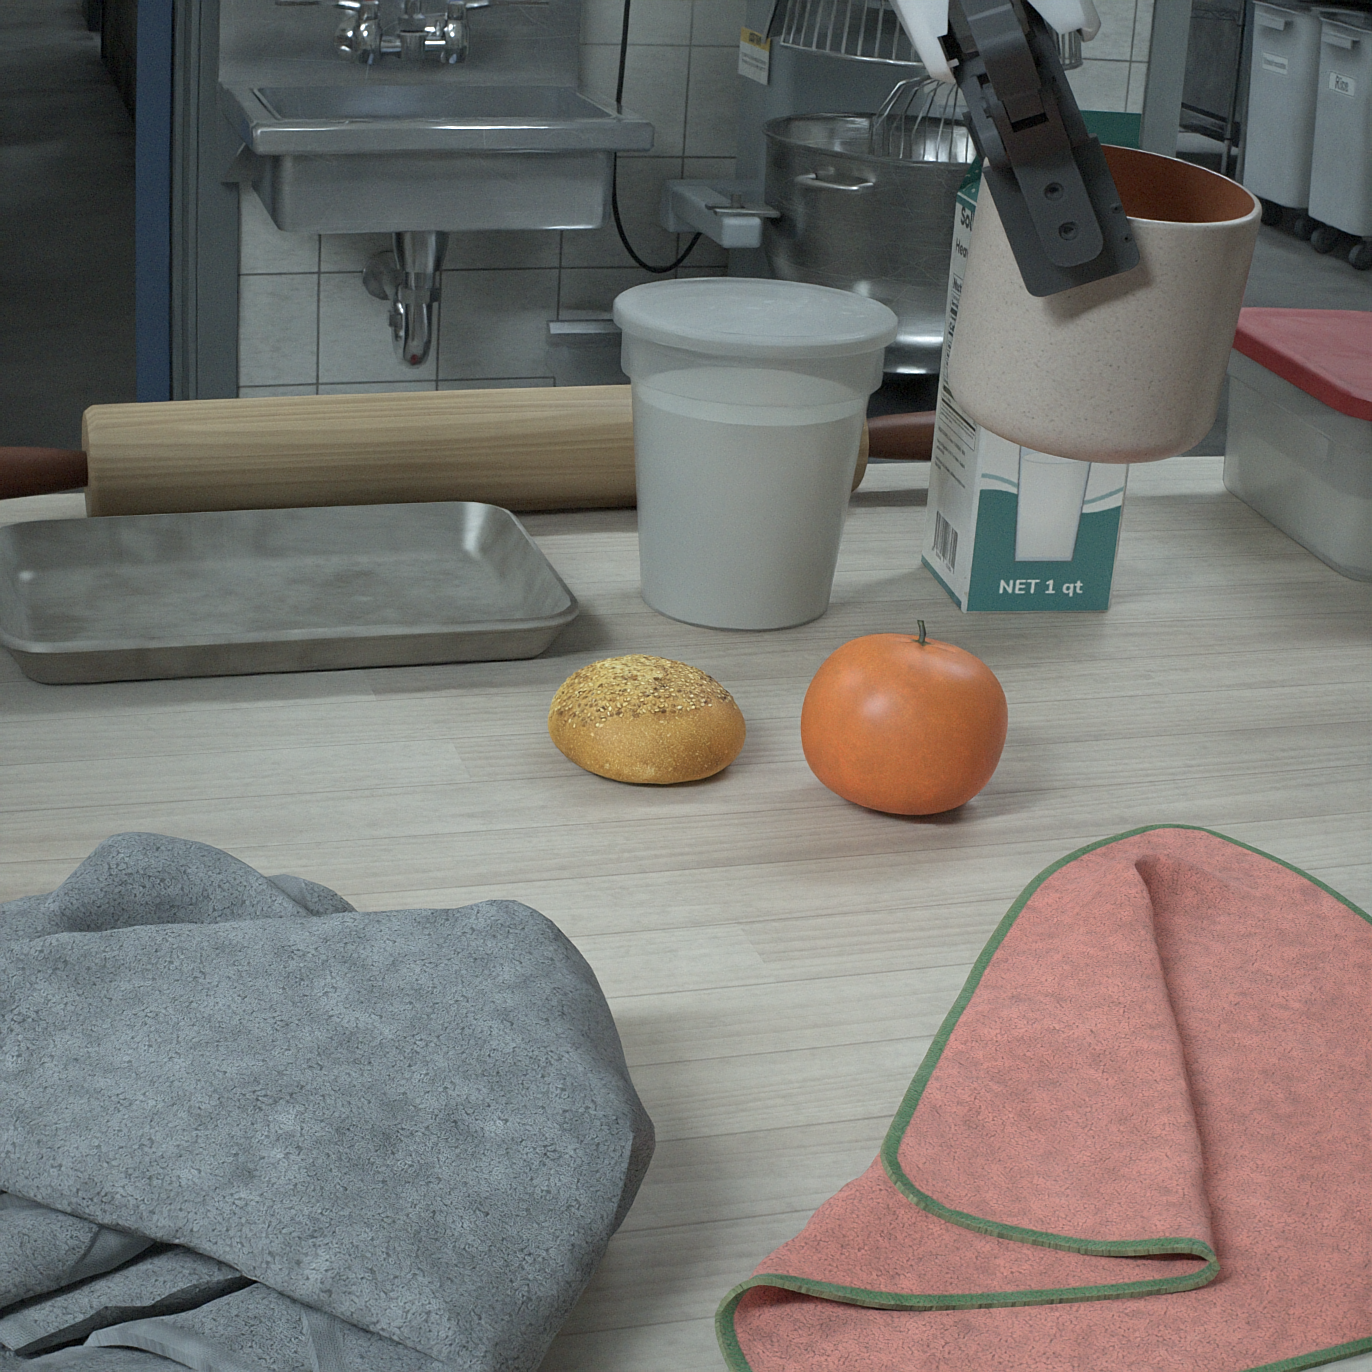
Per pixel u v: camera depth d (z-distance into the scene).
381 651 0.992
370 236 2.952
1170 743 0.975
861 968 0.786
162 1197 0.553
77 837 0.841
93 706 0.950
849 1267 0.614
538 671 1.010
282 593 1.078
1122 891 0.805
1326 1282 0.626
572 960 0.669
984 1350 0.595
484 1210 0.570
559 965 0.659
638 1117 0.609
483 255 3.003
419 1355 0.541
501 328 3.049
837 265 2.561
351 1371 0.532
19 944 0.621
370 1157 0.575
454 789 0.897
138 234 3.042
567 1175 0.585
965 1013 0.749
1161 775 0.945
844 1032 0.746
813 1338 0.596
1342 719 1.010
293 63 2.796
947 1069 0.711
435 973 0.640
